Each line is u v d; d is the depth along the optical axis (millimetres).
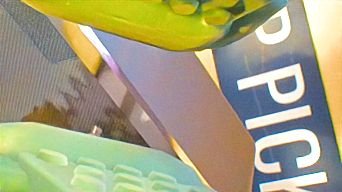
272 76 220
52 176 63
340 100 208
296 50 216
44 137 72
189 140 144
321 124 211
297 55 215
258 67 222
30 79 152
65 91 152
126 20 78
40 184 64
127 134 158
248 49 224
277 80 219
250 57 224
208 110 154
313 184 211
